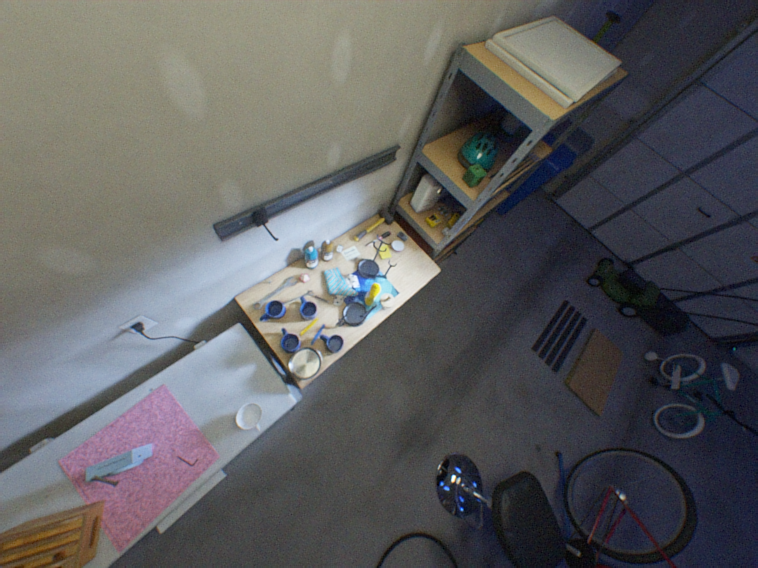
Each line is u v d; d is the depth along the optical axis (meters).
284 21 0.529
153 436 1.002
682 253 3.031
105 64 0.411
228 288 1.161
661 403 2.677
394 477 1.846
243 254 1.041
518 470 2.066
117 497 0.913
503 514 1.288
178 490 0.956
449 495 1.860
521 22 1.121
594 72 1.032
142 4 0.391
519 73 0.931
